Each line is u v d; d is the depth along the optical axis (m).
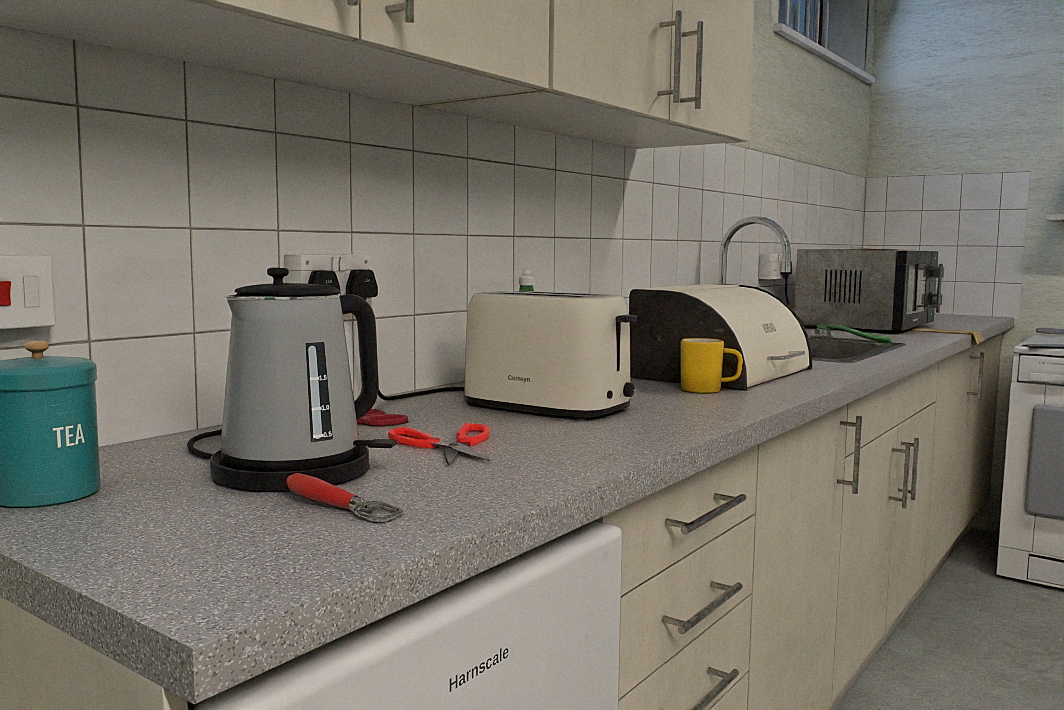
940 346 2.444
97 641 0.657
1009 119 3.489
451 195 1.660
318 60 1.183
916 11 3.656
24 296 1.021
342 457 0.989
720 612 1.402
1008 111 3.488
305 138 1.374
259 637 0.621
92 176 1.111
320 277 1.334
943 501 2.843
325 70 1.251
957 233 3.639
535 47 1.345
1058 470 2.946
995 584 3.073
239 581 0.693
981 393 3.280
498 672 0.858
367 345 1.100
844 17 3.735
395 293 1.561
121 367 1.161
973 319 3.418
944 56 3.608
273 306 0.946
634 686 1.181
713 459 1.235
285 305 0.948
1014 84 3.467
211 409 1.276
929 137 3.670
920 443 2.496
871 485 2.096
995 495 3.643
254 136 1.299
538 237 1.901
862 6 3.688
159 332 1.201
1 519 0.840
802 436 1.659
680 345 1.640
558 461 1.091
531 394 1.379
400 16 1.112
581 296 1.397
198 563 0.731
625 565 1.133
